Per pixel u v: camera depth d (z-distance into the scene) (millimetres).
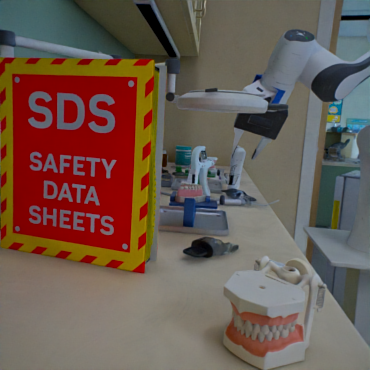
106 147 528
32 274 517
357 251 1095
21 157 576
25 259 567
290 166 1893
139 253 530
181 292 484
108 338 378
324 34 1789
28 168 575
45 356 348
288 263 424
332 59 886
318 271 2874
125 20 1247
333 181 4142
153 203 560
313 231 1272
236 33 1836
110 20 1260
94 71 520
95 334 384
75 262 564
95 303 446
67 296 459
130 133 514
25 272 522
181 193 775
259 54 1838
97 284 495
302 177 1888
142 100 502
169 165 1817
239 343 360
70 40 1064
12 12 765
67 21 1036
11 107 571
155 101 524
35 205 578
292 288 371
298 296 355
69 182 554
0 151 647
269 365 345
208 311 441
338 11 2075
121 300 456
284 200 1920
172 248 645
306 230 1280
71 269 538
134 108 507
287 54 869
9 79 567
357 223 1127
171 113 1922
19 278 503
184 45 1596
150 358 351
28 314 416
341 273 2121
